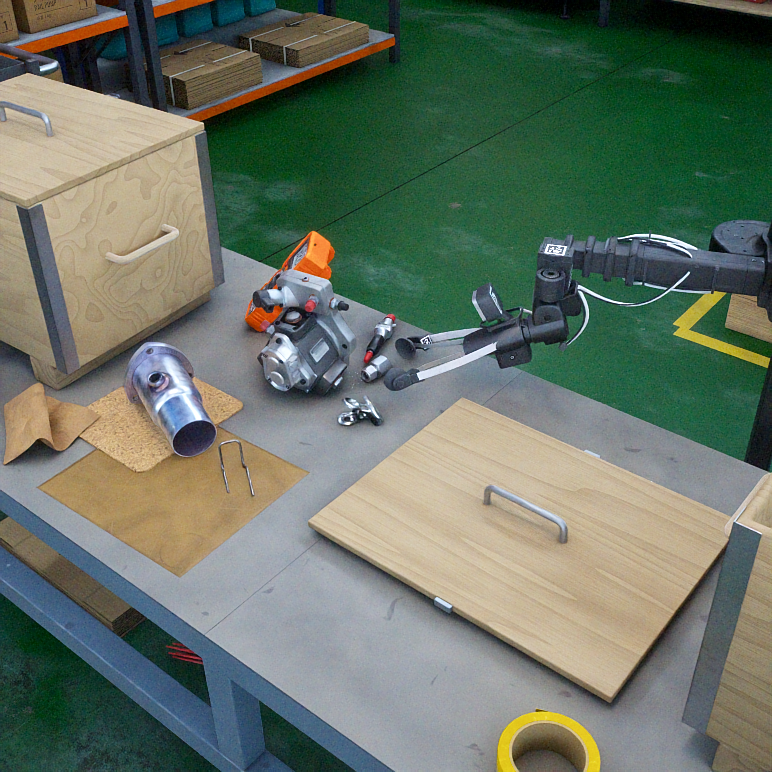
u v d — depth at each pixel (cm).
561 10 558.1
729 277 149.3
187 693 147.1
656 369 271.0
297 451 150.0
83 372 166.7
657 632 117.7
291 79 434.6
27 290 153.3
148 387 150.8
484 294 152.6
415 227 342.5
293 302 156.0
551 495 137.6
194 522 137.7
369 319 180.3
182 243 169.8
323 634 121.3
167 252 167.6
